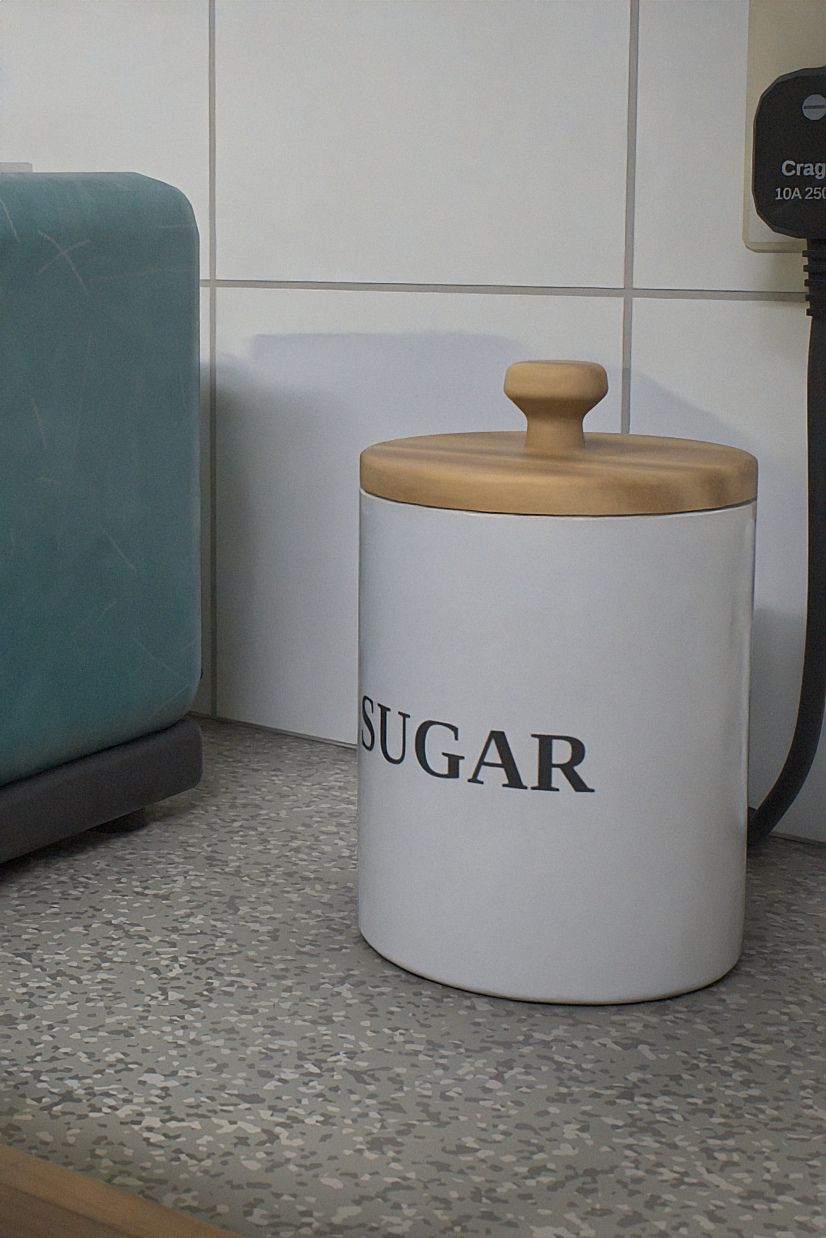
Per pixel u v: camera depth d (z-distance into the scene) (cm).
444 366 63.5
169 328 57.1
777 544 56.7
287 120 66.6
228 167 68.4
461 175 62.4
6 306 51.8
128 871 55.6
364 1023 45.2
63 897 53.6
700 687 45.4
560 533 44.4
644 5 57.7
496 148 61.4
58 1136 40.1
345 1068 42.9
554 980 45.7
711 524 45.0
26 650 53.4
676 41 57.2
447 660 46.0
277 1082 42.3
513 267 61.5
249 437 69.0
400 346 64.5
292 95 66.4
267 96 67.0
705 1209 36.8
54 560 54.0
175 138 69.9
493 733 45.5
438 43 62.4
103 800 56.9
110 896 53.7
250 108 67.6
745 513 46.0
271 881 54.6
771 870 54.9
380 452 49.0
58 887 54.4
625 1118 40.4
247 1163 38.8
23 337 52.4
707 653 45.4
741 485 45.6
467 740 45.9
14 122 75.0
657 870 45.5
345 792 62.6
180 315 57.5
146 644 57.4
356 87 64.6
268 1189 37.8
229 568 70.2
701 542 44.9
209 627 71.0
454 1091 41.8
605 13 58.6
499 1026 45.0
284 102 66.6
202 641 71.3
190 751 59.9
